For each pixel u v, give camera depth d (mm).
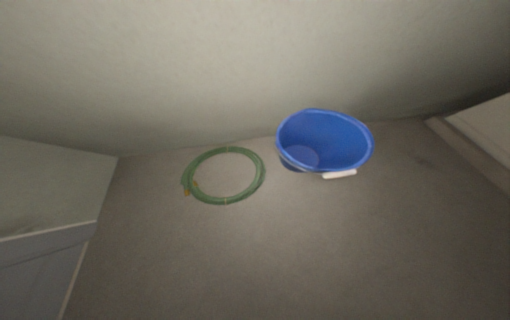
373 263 378
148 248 408
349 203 460
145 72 226
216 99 318
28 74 200
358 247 397
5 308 277
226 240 414
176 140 501
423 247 394
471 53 303
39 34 160
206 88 280
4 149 321
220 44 202
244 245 406
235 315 334
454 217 431
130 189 502
